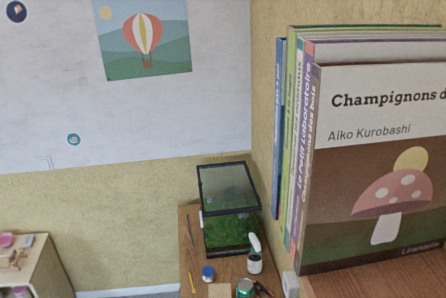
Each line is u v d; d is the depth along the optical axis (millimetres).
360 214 345
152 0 1374
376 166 317
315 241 355
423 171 329
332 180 318
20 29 1352
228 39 1501
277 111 400
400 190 337
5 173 1672
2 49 1379
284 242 428
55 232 1897
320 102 277
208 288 1305
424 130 304
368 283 364
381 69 269
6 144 1596
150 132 1671
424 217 364
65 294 1990
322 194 324
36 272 1661
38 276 1676
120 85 1538
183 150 1742
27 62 1424
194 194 1883
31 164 1668
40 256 1722
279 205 454
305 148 320
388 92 280
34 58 1421
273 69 1183
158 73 1531
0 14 1309
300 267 373
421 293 343
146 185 1816
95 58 1463
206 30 1469
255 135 1640
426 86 282
